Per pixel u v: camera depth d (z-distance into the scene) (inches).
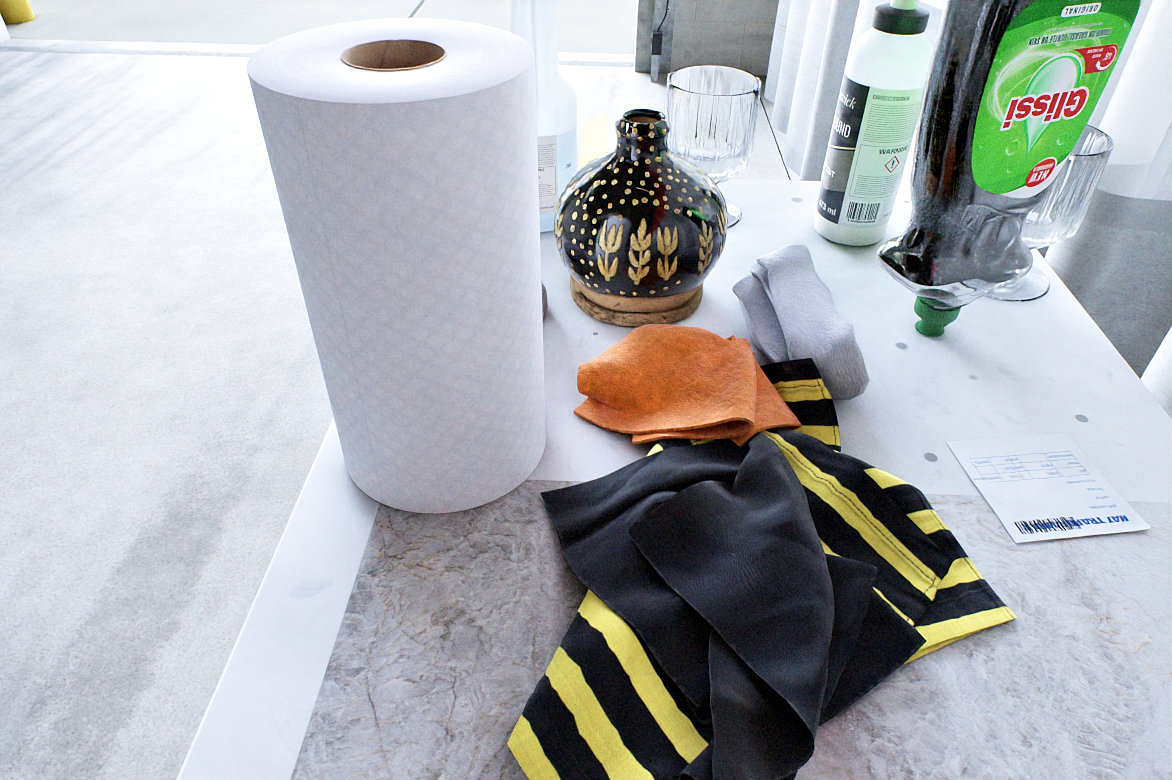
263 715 14.02
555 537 17.17
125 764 42.28
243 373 68.09
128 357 69.61
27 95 118.69
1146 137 54.76
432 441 16.27
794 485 16.71
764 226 28.32
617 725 13.62
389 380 15.29
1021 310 24.34
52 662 46.83
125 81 123.95
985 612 15.71
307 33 14.75
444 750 13.54
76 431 62.21
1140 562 16.86
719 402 19.24
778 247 27.16
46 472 58.75
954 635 15.26
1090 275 34.97
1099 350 22.79
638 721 13.70
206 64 130.74
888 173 25.54
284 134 12.73
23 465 59.28
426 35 14.76
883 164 25.29
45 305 75.70
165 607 49.86
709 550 15.96
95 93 119.71
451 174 12.94
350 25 15.22
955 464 19.12
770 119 115.14
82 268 80.96
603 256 21.55
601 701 13.79
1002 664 14.95
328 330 15.18
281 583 16.19
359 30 14.96
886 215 26.73
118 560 52.63
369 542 17.00
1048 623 15.66
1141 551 17.09
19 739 43.25
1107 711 14.25
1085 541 17.28
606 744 13.42
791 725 13.53
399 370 15.10
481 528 17.34
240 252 83.85
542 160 25.95
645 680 14.17
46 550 53.19
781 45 107.28
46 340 71.38
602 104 118.93
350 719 13.95
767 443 17.68
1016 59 17.21
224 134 108.24
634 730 13.60
